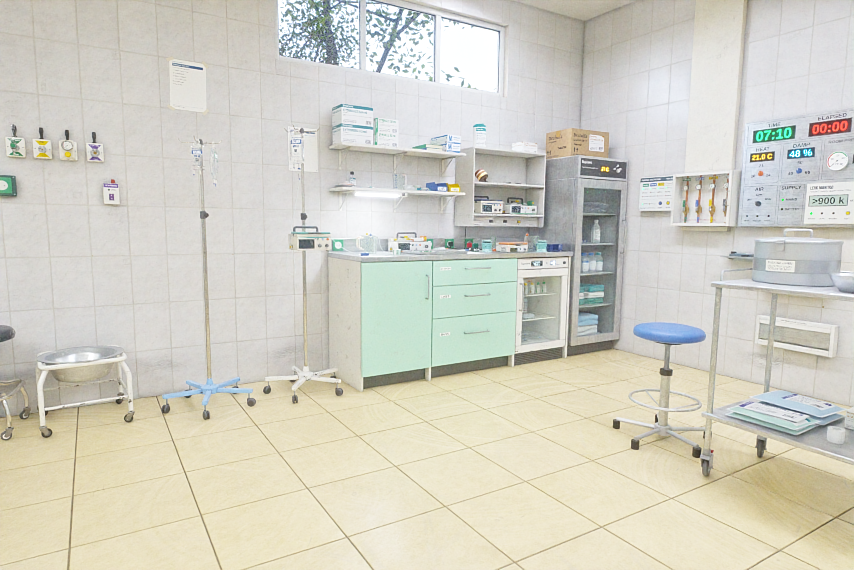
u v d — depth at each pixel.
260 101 3.644
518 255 4.183
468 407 3.346
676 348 4.457
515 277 4.196
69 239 3.168
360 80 3.995
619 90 4.795
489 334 4.122
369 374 3.621
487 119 4.625
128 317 3.371
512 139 4.788
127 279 3.345
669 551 1.885
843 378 3.467
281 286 3.851
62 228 3.145
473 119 4.551
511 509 2.151
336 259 3.861
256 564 1.788
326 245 3.383
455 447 2.743
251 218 3.694
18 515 2.068
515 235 4.923
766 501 2.236
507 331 4.212
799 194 3.571
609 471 2.494
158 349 3.480
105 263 3.275
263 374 3.851
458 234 4.598
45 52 3.017
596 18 4.966
